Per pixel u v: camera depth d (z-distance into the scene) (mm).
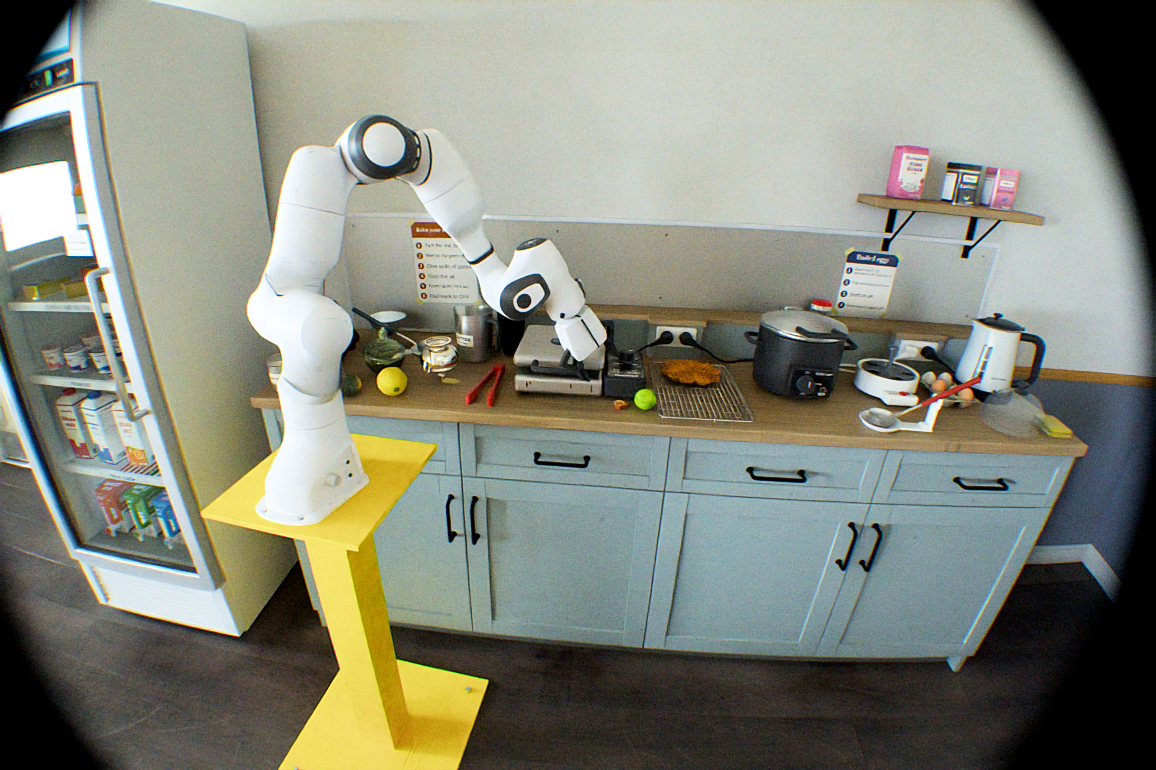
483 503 1420
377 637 1212
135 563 1517
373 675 1213
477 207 983
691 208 1597
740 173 1541
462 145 1592
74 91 949
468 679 1567
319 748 1332
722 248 1630
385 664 1263
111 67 1013
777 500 1321
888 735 1373
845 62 1385
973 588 1387
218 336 1492
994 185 1359
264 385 1732
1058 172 1409
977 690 1471
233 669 1549
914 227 1540
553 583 1520
